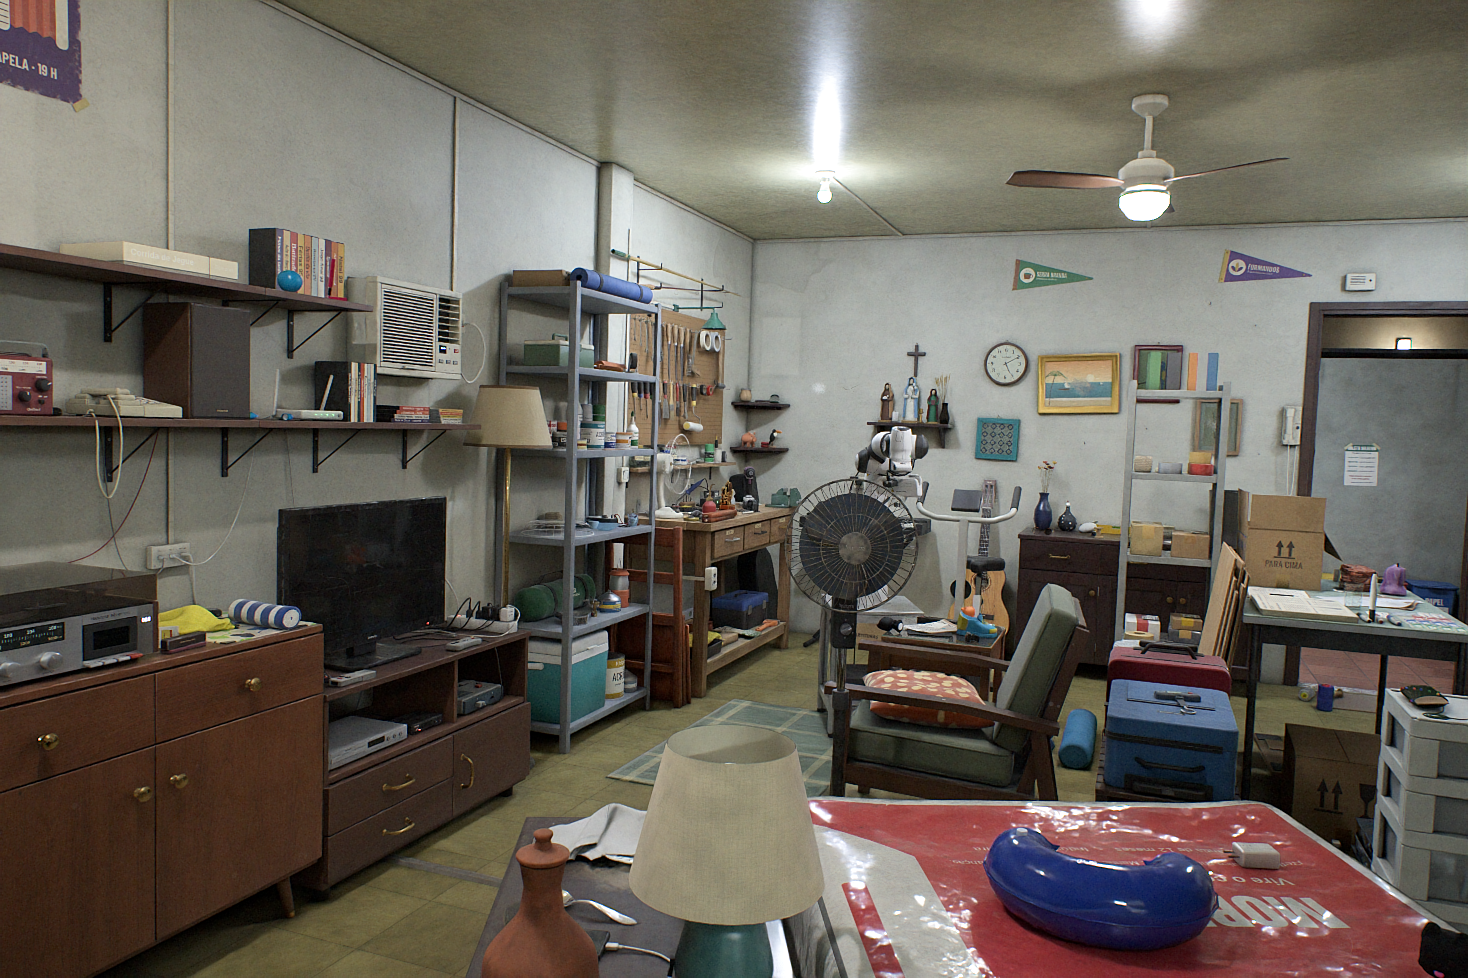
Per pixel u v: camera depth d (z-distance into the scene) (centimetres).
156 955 263.1
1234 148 439.0
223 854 255.4
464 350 411.7
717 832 123.6
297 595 299.3
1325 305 579.0
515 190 438.2
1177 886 136.8
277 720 269.3
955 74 359.5
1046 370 633.5
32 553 255.5
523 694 381.9
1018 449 643.2
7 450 248.5
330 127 339.1
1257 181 493.7
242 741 259.0
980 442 649.5
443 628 376.3
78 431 264.8
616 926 161.9
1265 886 159.4
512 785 377.4
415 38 342.5
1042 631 317.2
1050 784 311.6
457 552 414.7
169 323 272.7
